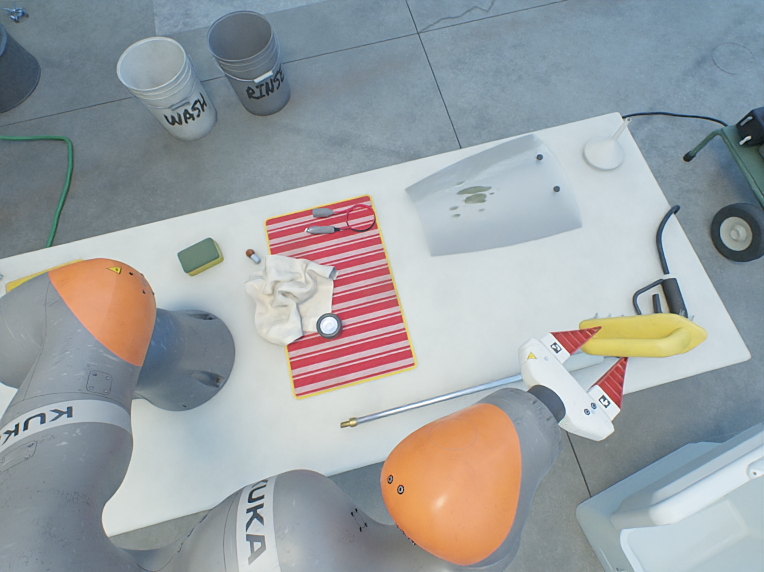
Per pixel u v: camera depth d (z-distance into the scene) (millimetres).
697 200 1884
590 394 521
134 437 924
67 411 469
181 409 928
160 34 2326
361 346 971
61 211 1975
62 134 2122
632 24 2237
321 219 1083
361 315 995
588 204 1075
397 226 1072
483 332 975
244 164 2027
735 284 1751
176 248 1072
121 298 594
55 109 2177
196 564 350
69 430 452
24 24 2387
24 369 562
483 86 2134
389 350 966
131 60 1840
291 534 353
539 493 1520
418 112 2094
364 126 2077
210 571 343
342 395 939
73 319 544
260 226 1085
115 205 1976
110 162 2057
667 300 972
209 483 889
